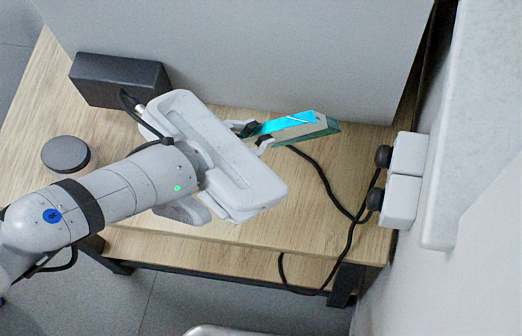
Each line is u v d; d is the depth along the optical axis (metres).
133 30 0.985
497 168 0.615
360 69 0.988
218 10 0.894
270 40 0.949
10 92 2.124
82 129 1.194
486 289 0.449
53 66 1.241
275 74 1.049
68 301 1.885
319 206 1.129
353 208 1.126
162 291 1.886
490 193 0.498
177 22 0.942
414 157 0.960
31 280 1.910
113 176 0.798
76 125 1.198
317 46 0.944
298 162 1.158
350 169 1.151
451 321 0.540
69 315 1.871
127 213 0.804
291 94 1.110
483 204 0.514
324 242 1.107
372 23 0.864
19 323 1.868
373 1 0.817
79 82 1.078
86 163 1.094
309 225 1.118
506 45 0.659
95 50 1.069
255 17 0.896
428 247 0.606
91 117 1.202
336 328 1.834
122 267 1.815
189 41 0.990
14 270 0.762
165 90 1.116
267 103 1.161
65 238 0.736
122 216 0.802
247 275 1.593
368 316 1.388
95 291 1.893
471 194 0.607
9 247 0.757
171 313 1.864
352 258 1.097
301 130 0.961
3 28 2.208
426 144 0.966
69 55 1.103
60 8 0.957
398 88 1.027
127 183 0.798
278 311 1.856
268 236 1.114
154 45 1.020
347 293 1.580
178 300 1.876
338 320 1.841
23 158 1.179
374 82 1.021
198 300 1.874
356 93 1.067
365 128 1.176
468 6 0.676
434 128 0.938
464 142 0.625
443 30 1.105
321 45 0.939
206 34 0.962
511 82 0.645
